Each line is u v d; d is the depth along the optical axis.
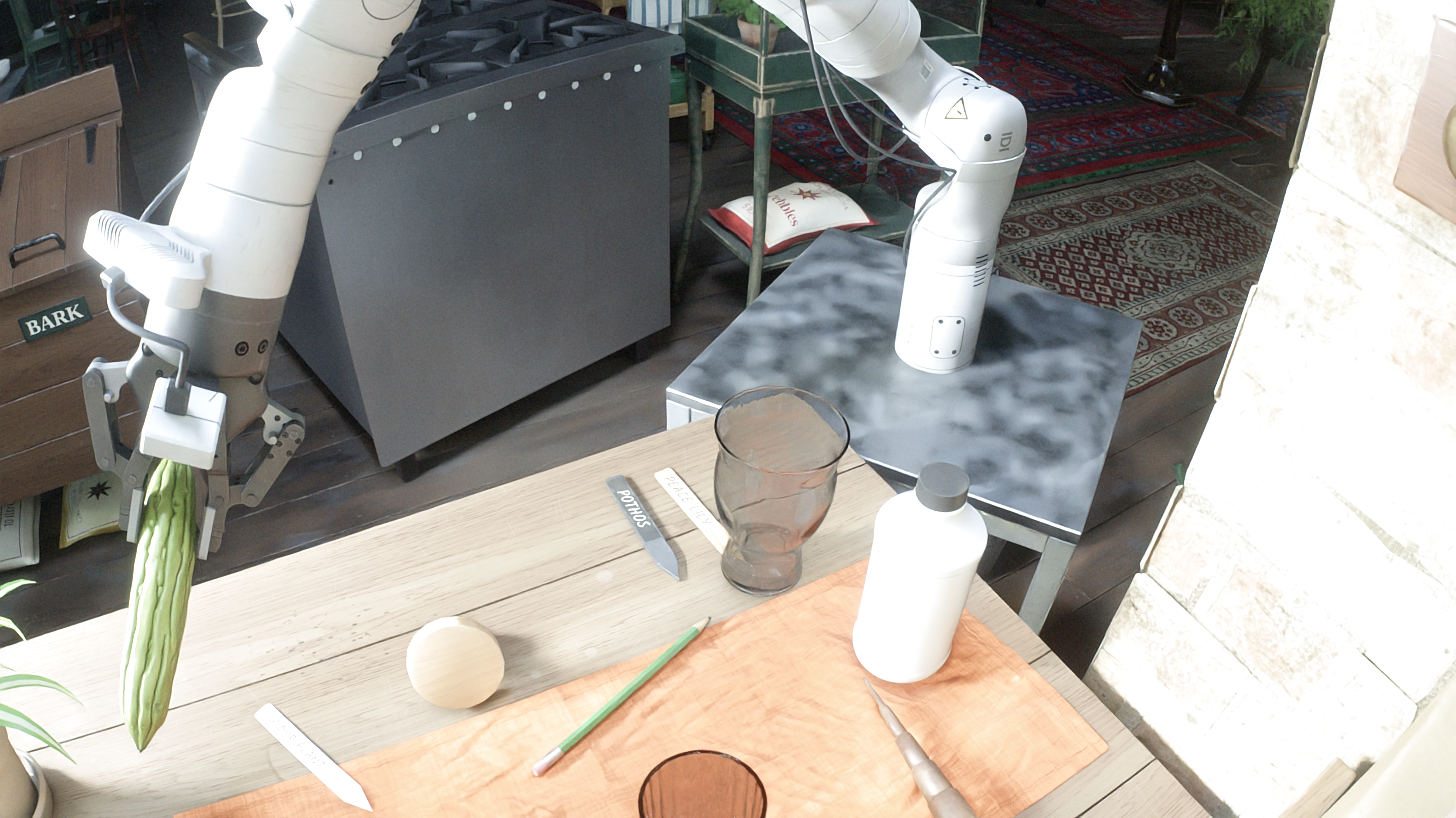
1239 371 0.469
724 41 1.969
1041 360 1.068
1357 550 0.421
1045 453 0.939
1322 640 0.452
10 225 1.382
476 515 0.751
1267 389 0.454
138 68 4.834
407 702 0.605
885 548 0.552
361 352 1.750
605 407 2.255
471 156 1.713
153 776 0.530
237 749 0.559
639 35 1.889
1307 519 0.450
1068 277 2.783
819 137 3.570
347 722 0.587
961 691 0.622
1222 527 0.514
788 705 0.615
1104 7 5.918
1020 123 0.868
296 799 0.533
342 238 1.599
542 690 0.620
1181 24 5.820
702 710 0.611
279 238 0.424
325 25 0.377
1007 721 0.601
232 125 0.391
